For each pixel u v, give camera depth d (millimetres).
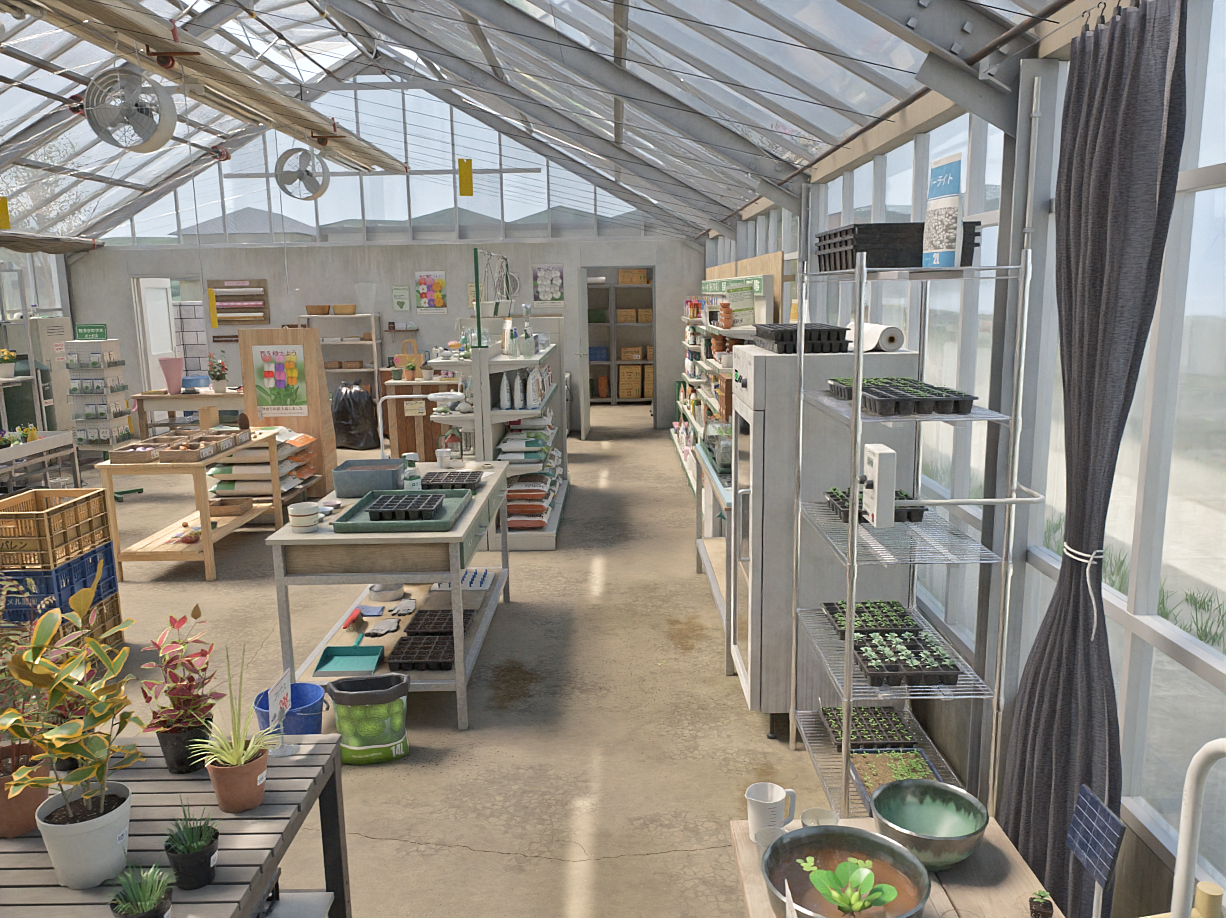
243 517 6618
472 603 4627
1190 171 1957
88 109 5322
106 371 8016
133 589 5687
